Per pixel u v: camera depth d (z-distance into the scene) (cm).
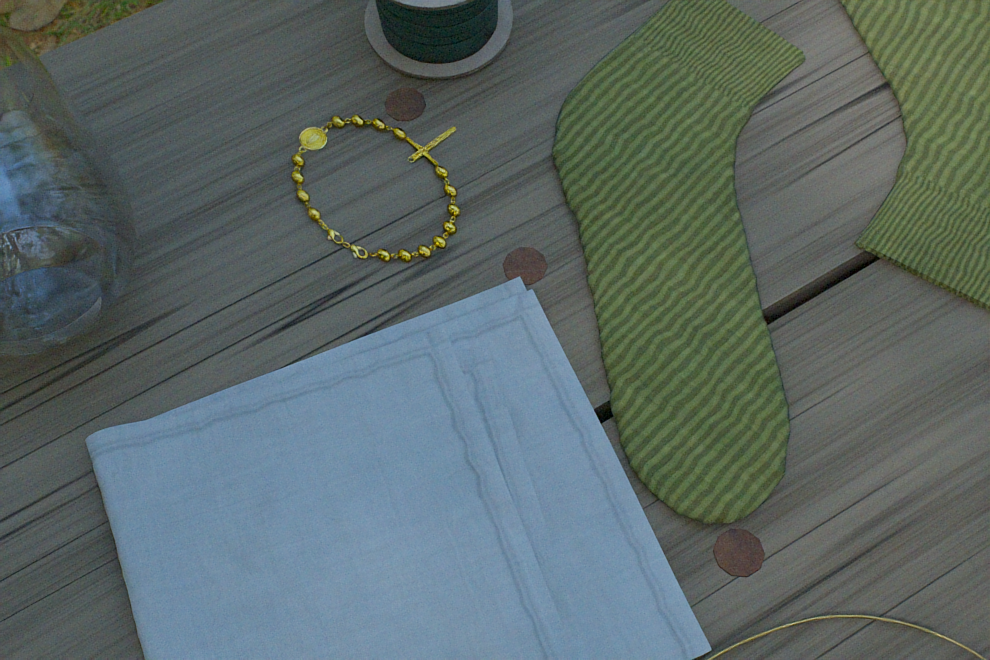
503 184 56.4
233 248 55.3
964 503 49.3
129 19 61.0
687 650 46.7
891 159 56.4
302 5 61.2
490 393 51.5
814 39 59.5
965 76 57.7
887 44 58.7
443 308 53.6
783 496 49.6
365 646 47.0
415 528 48.9
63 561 49.2
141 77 59.5
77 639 47.9
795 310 53.2
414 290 54.1
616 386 51.4
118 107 58.8
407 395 51.5
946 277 53.2
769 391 50.9
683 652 46.7
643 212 54.9
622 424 50.7
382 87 59.0
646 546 48.6
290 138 57.8
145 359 53.0
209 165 57.2
